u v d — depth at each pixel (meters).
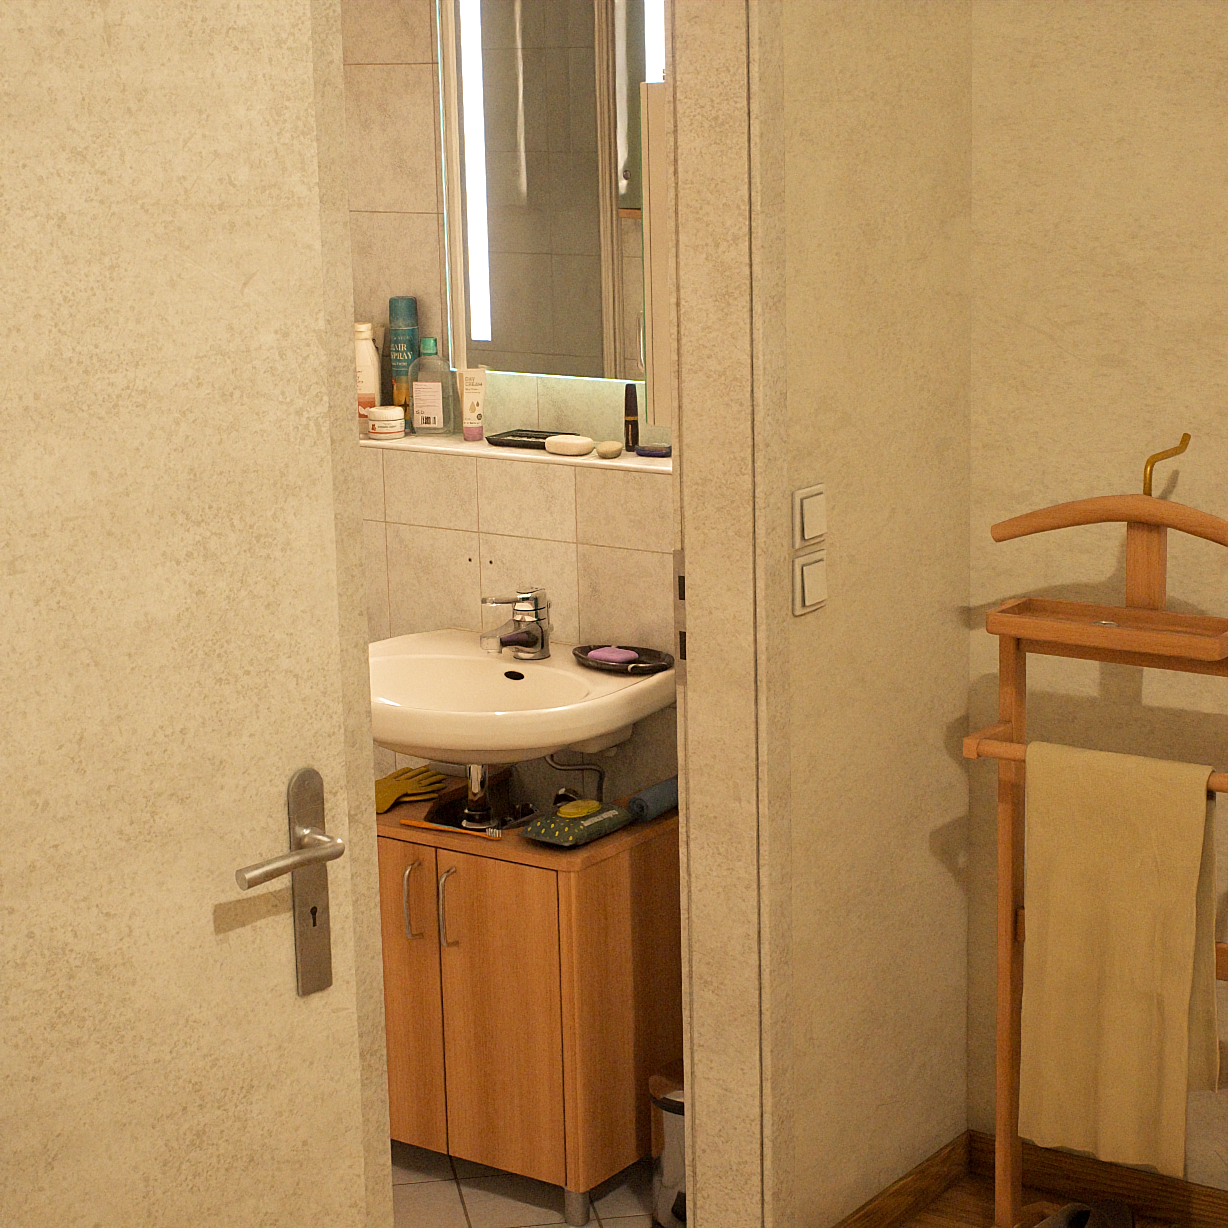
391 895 4.239
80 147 2.325
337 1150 2.703
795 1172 3.894
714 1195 3.866
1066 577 4.050
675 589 3.718
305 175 2.511
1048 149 3.936
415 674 4.360
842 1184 4.014
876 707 3.946
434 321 4.655
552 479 4.368
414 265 4.657
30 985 2.401
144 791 2.467
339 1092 2.695
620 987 4.154
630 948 4.165
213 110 2.423
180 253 2.417
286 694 2.576
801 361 3.673
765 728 3.669
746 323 3.557
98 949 2.452
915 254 3.901
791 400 3.663
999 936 3.920
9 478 2.316
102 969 2.458
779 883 3.739
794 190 3.613
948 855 4.184
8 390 2.304
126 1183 2.511
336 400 2.874
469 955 4.168
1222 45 3.756
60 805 2.400
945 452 4.038
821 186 3.668
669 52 3.560
